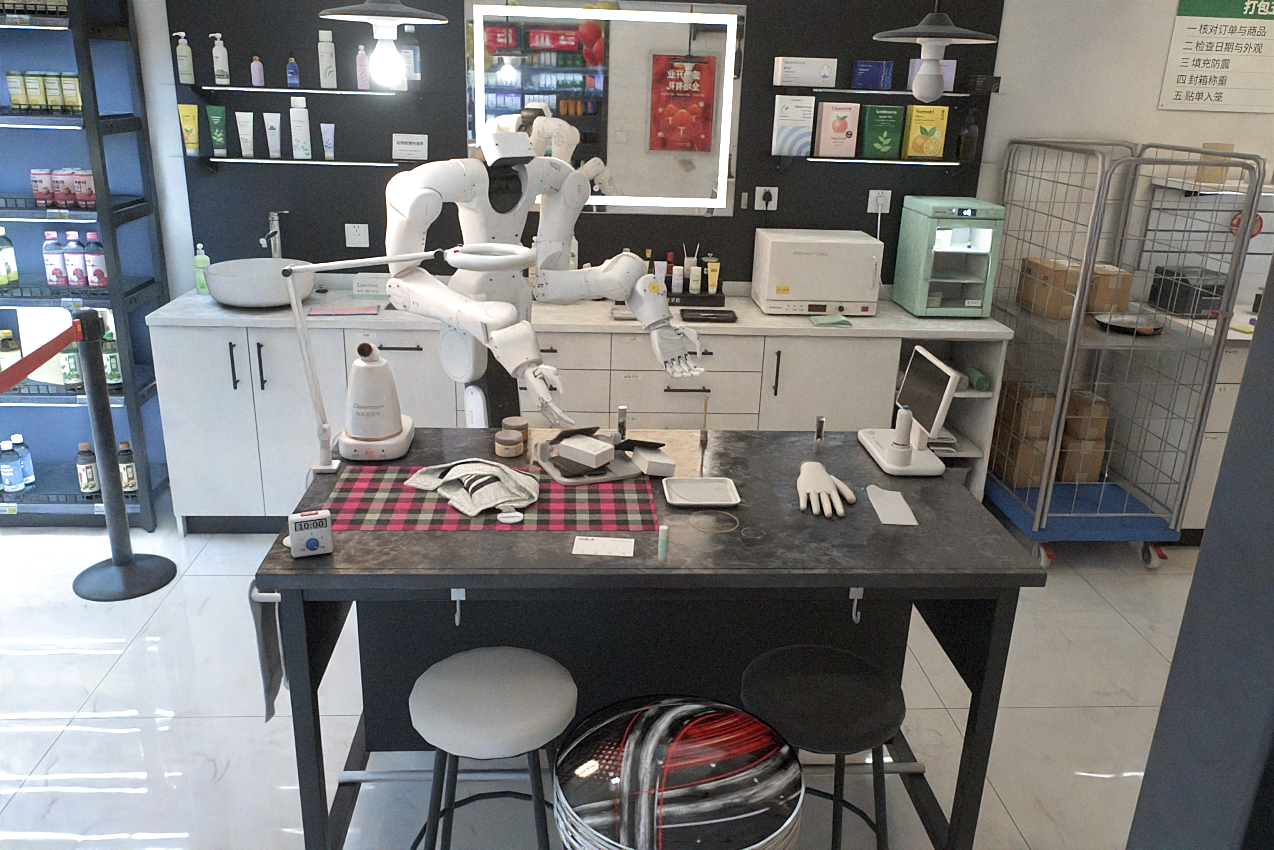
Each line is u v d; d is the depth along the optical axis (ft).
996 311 13.350
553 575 5.628
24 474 12.095
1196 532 12.657
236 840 7.359
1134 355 13.204
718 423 11.868
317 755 6.052
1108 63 12.360
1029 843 7.599
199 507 11.797
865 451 7.668
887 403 11.923
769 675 6.171
